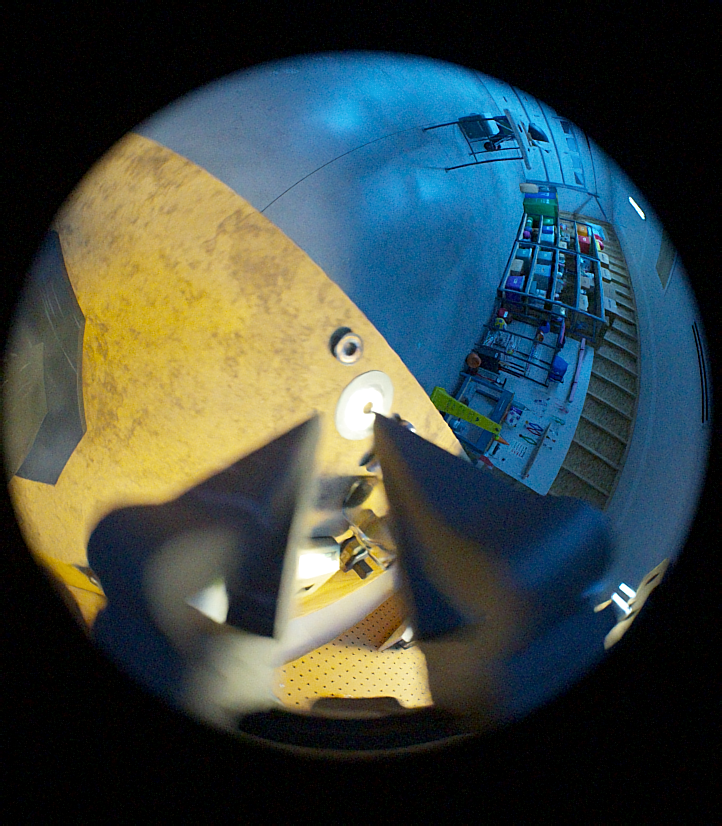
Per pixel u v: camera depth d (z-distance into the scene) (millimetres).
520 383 2505
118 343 72
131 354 82
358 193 803
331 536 375
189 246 79
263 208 604
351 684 160
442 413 2897
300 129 374
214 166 329
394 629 368
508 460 2302
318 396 208
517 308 2860
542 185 1887
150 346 91
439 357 2144
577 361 1940
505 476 2324
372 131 524
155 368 99
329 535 367
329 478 280
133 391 91
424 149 754
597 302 1625
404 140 645
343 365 211
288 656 202
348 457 287
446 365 2339
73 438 51
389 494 55
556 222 2081
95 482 73
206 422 141
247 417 166
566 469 1751
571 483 1663
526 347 2568
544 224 2193
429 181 978
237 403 155
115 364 75
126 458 97
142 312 78
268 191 562
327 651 240
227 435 159
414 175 888
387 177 814
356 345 202
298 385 187
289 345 164
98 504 75
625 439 1192
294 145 441
